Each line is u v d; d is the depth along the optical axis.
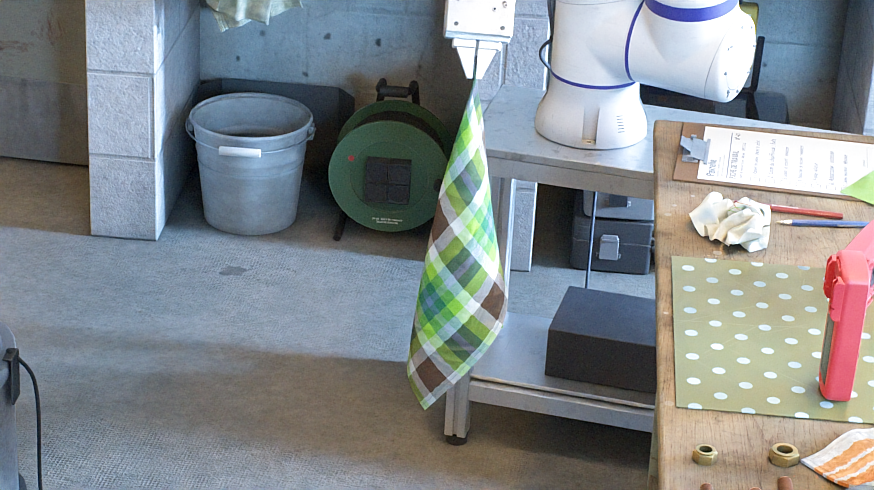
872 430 2.429
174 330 4.252
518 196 4.496
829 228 2.959
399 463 3.828
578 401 3.793
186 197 4.845
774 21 4.811
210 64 4.981
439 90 4.960
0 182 4.870
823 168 3.146
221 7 4.363
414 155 4.579
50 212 4.734
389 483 3.765
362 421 3.959
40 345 4.167
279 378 4.093
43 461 3.774
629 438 3.950
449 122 4.995
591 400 3.799
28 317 4.272
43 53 4.850
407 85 4.961
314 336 4.258
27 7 4.806
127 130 4.511
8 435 3.418
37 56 4.855
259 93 4.782
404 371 4.144
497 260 2.831
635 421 3.773
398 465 3.822
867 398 2.511
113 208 4.595
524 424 3.978
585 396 3.800
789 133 3.277
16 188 4.844
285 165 4.616
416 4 4.872
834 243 2.914
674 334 2.637
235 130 4.797
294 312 4.350
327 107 4.956
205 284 4.446
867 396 2.516
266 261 4.561
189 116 4.666
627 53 3.542
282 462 3.812
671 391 2.509
